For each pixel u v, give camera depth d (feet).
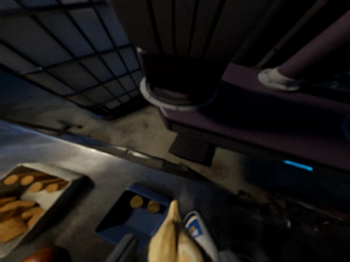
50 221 0.634
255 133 0.423
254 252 1.315
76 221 0.664
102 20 1.742
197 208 0.750
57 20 1.487
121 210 0.701
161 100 0.462
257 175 3.476
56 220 0.659
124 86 3.179
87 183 0.764
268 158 0.560
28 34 1.424
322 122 0.483
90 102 2.861
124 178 0.799
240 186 3.274
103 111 3.462
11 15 1.211
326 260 1.337
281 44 0.509
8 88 4.263
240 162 3.635
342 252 1.387
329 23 0.412
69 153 0.849
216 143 0.589
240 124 0.438
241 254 1.058
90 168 0.811
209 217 0.731
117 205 0.701
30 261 0.514
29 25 1.377
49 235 0.626
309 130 0.454
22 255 0.581
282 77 0.524
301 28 0.447
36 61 1.657
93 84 2.524
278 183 3.413
